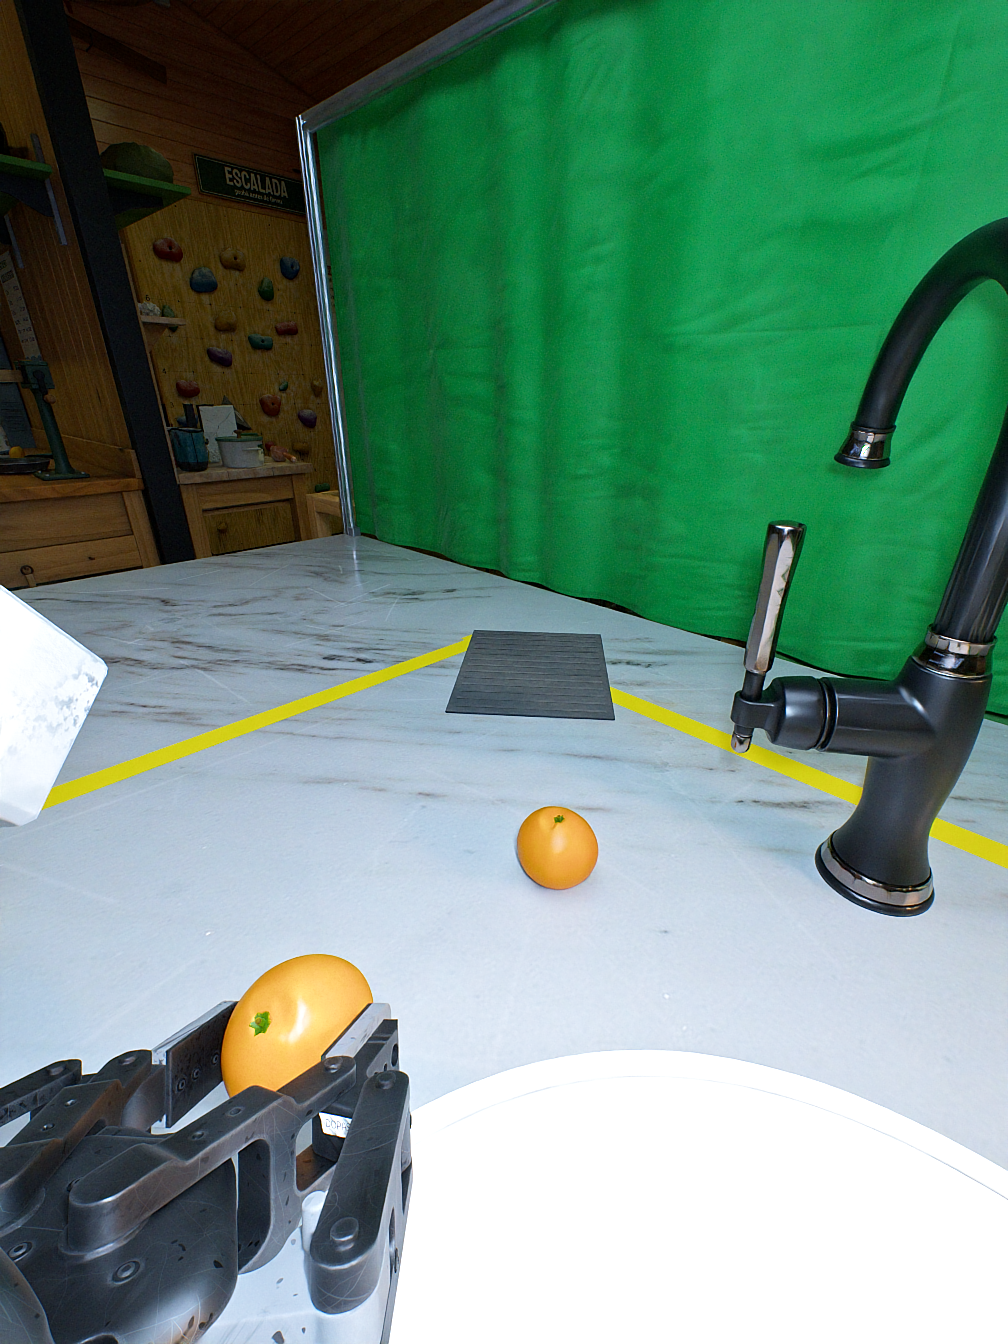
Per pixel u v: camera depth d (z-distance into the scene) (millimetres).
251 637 744
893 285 530
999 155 467
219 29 3589
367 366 1078
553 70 686
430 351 968
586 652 700
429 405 1018
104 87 3310
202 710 576
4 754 71
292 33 3497
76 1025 293
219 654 696
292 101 3968
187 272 3760
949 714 309
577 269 734
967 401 528
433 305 925
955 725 310
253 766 492
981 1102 264
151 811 439
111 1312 97
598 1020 296
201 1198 120
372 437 1132
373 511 1235
